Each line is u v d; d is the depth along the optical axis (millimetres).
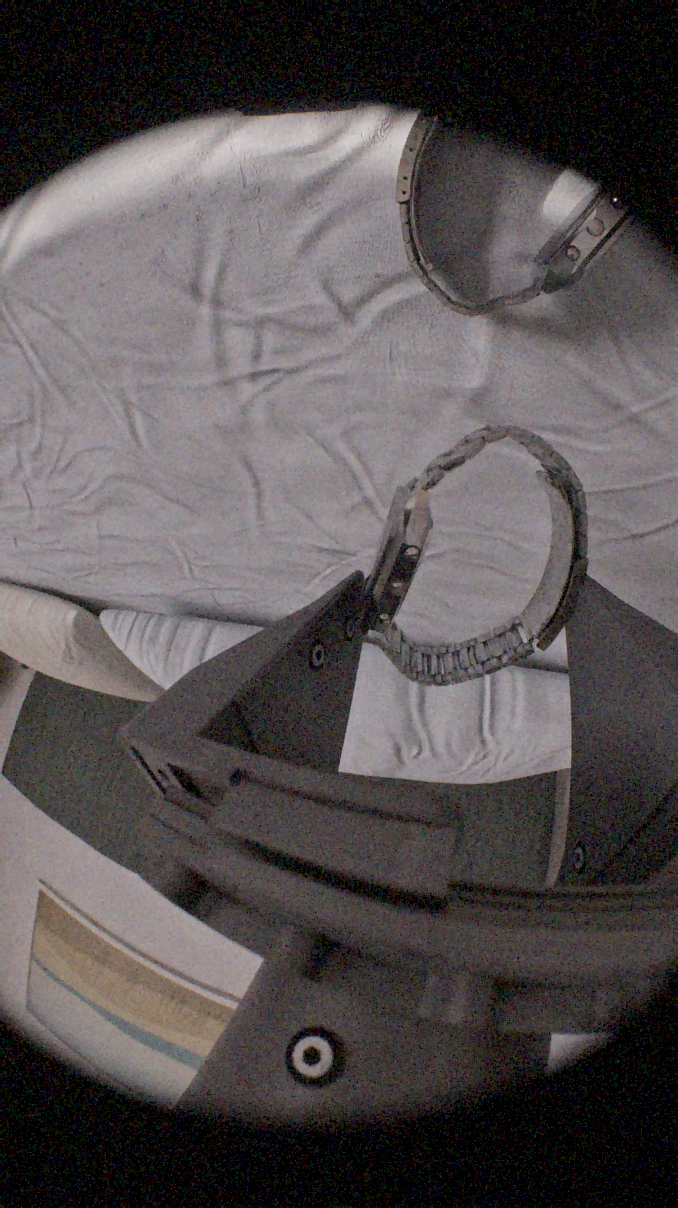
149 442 158
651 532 124
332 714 89
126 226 56
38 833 692
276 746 65
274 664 64
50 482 200
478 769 281
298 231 63
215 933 553
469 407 110
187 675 65
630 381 72
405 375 106
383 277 74
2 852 653
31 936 498
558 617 75
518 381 93
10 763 744
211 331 100
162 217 56
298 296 85
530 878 476
